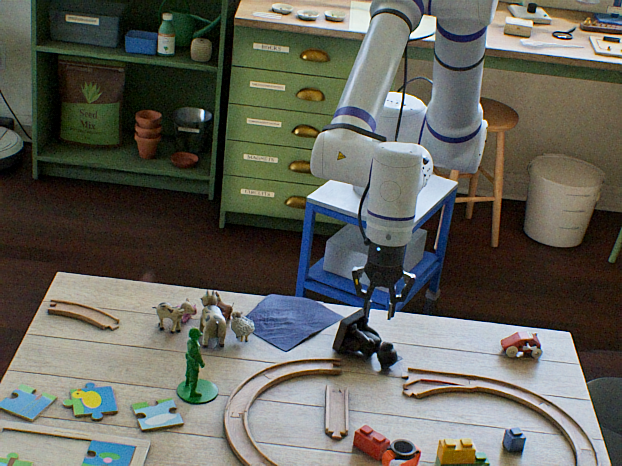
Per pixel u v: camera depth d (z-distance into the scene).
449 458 1.996
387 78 2.454
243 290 3.614
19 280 3.519
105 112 4.204
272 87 3.712
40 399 2.084
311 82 3.697
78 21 3.963
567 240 4.126
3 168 4.177
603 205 4.493
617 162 4.419
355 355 2.344
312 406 2.167
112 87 4.188
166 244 3.836
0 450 1.945
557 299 3.786
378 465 2.027
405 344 2.404
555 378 2.348
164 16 3.924
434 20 3.804
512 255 4.044
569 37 3.769
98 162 4.145
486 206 4.401
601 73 3.657
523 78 4.278
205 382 2.193
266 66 3.679
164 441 2.022
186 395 2.148
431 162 2.363
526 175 4.462
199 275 3.670
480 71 2.835
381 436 2.041
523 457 2.094
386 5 2.560
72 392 2.114
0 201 3.990
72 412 2.069
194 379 2.130
